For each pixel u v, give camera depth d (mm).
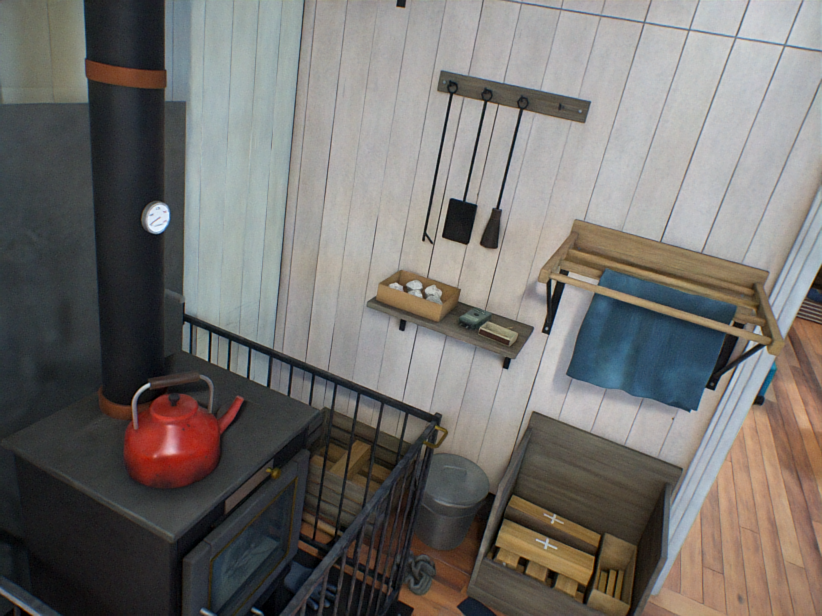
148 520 1068
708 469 1840
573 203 1768
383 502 2066
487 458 2183
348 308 2225
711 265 1648
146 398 1309
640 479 1937
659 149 1628
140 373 1273
